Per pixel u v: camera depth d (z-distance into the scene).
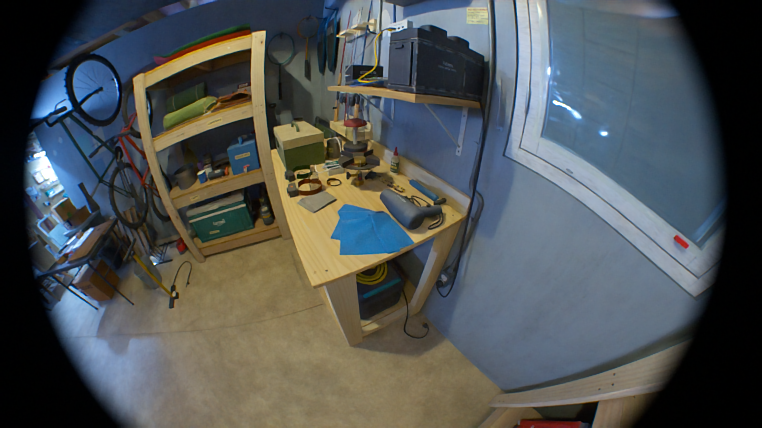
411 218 0.545
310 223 0.592
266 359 0.673
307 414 0.400
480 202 0.574
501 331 0.535
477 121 0.522
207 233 1.215
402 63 0.339
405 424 0.381
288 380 0.586
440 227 0.596
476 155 0.547
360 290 0.788
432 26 0.306
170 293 0.716
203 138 1.251
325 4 1.147
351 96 1.006
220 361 0.515
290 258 1.440
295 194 0.704
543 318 0.360
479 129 0.525
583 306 0.224
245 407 0.304
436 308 0.943
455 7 0.380
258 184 1.815
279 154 1.030
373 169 0.926
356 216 0.616
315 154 0.924
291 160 0.865
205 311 0.797
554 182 0.352
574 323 0.235
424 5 0.470
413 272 1.074
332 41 1.121
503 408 0.279
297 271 1.340
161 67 0.413
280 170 0.901
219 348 0.598
